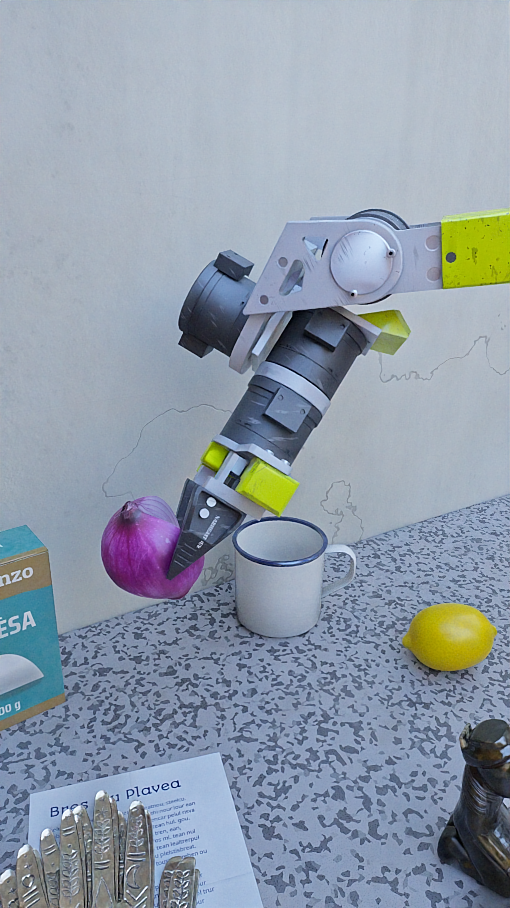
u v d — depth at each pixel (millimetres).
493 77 634
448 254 384
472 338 741
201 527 396
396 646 577
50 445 527
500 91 644
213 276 443
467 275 385
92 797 431
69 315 501
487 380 779
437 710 507
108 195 487
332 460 693
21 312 483
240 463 396
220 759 460
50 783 441
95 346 520
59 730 483
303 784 443
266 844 403
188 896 363
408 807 428
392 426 722
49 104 448
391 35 564
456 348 733
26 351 494
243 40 501
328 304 406
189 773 449
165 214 514
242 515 393
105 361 528
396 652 569
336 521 726
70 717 495
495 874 370
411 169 621
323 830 412
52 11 432
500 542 750
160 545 411
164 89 483
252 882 381
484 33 612
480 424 799
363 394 684
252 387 447
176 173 508
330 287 402
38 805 426
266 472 375
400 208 629
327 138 564
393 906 371
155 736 479
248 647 572
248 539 619
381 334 448
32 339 493
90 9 443
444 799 435
